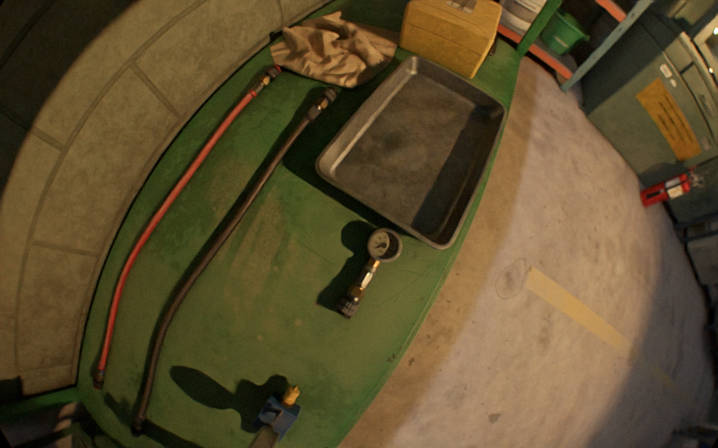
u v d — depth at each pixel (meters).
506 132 0.682
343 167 0.393
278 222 0.368
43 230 0.163
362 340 0.329
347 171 0.391
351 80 0.436
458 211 0.358
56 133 0.147
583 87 0.815
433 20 0.376
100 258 0.328
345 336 0.329
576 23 0.581
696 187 0.390
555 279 0.562
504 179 0.634
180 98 0.382
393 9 0.549
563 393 0.461
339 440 0.284
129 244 0.339
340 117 0.424
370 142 0.408
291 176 0.389
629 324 0.517
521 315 0.533
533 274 0.563
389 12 0.541
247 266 0.348
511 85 0.487
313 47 0.471
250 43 0.460
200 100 0.438
